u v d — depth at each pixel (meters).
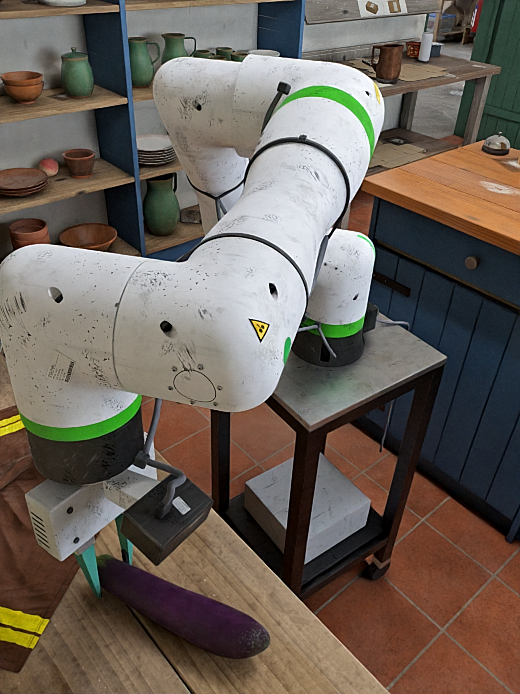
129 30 2.666
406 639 1.538
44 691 0.567
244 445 2.075
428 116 5.616
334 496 1.503
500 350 1.563
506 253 1.448
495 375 1.607
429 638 1.543
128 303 0.407
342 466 2.013
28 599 0.640
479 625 1.576
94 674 0.582
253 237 0.449
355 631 1.551
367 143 0.641
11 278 0.431
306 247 0.485
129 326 0.404
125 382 0.427
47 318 0.419
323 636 0.621
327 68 0.695
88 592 0.651
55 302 0.418
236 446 2.069
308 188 0.537
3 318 0.434
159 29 2.756
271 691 0.576
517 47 4.467
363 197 3.938
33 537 0.703
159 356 0.402
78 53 2.366
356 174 0.611
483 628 1.570
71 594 0.648
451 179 1.673
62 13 2.153
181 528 0.493
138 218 2.791
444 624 1.575
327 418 1.061
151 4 2.353
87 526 0.554
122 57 2.389
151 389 0.424
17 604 0.635
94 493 0.546
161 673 0.585
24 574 0.664
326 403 1.088
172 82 0.734
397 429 1.985
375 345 1.240
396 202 1.595
